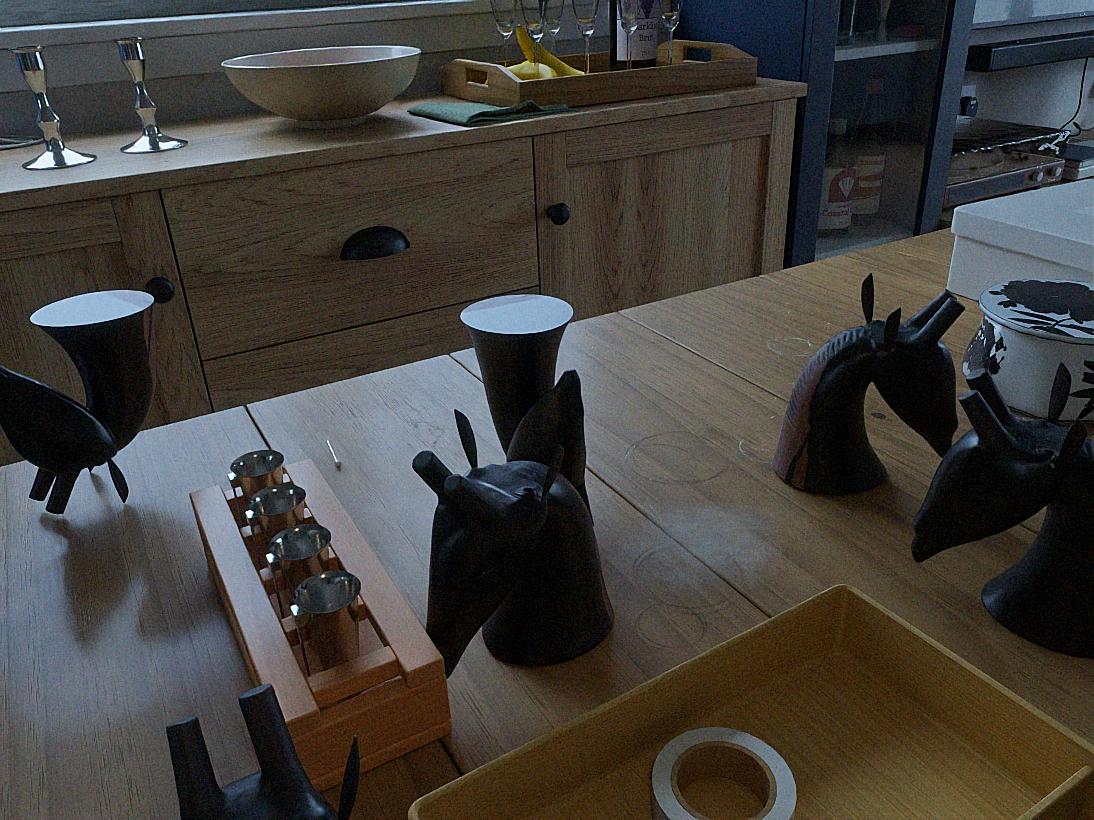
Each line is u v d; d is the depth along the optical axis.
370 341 1.302
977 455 0.352
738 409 0.555
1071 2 2.316
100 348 0.460
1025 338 0.518
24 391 0.447
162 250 1.112
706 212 1.534
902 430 0.522
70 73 1.341
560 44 1.730
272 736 0.213
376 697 0.309
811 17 1.491
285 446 0.537
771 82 1.536
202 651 0.377
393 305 1.299
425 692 0.315
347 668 0.311
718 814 0.292
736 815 0.291
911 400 0.447
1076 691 0.337
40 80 1.087
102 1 1.427
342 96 1.211
